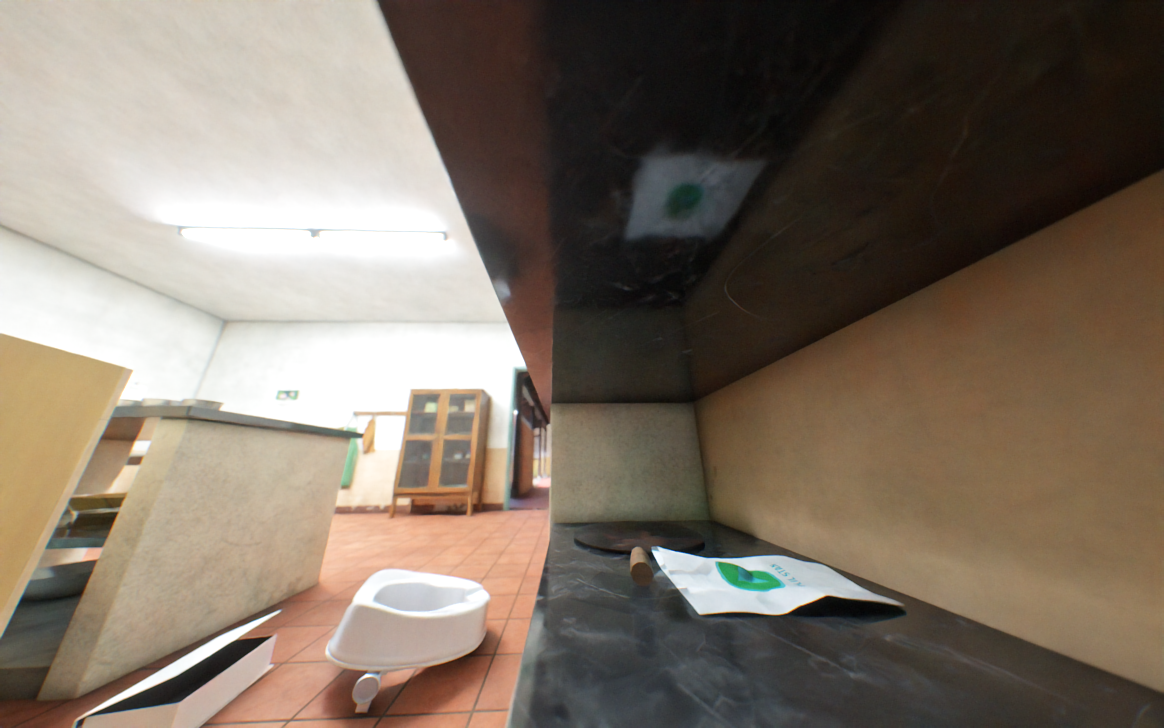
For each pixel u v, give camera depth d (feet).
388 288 11.272
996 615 0.820
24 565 1.968
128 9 4.371
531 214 0.669
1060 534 0.713
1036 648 0.724
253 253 9.349
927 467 0.975
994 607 0.823
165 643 2.754
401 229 8.483
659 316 1.140
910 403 1.023
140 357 10.801
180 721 1.884
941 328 0.938
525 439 19.202
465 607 2.744
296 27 4.572
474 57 0.411
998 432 0.815
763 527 1.791
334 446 4.763
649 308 1.080
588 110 0.474
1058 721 0.522
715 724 0.526
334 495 4.760
